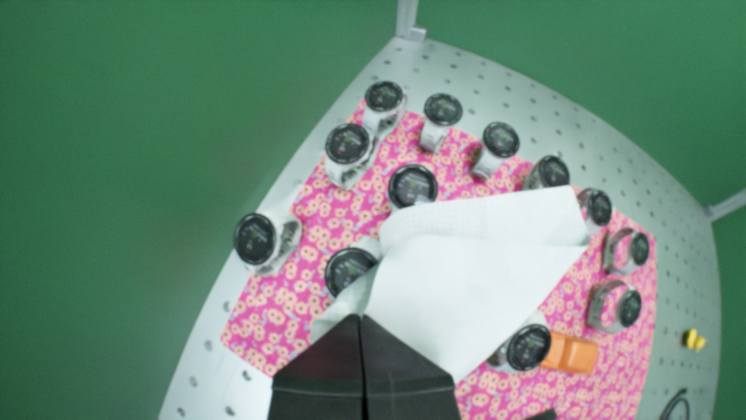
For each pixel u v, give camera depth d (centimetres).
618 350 17.1
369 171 27.3
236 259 22.4
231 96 15.4
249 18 13.0
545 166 21.2
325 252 23.1
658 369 14.3
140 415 10.1
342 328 10.5
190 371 16.3
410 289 15.7
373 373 5.8
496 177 27.6
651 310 18.8
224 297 20.5
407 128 30.4
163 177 12.1
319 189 26.1
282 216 19.0
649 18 15.5
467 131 30.9
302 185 27.9
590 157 30.7
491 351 14.1
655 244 23.7
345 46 27.6
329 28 22.6
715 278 18.8
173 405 13.9
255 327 19.4
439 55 39.2
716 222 23.5
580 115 35.3
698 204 28.1
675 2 10.3
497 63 39.8
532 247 13.7
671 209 27.0
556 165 21.1
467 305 14.5
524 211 18.3
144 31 6.8
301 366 5.9
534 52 33.9
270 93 19.5
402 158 28.3
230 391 16.1
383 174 27.2
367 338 9.1
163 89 9.8
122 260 9.9
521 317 13.8
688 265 21.3
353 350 7.7
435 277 15.4
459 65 38.1
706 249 22.4
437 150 27.6
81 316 6.4
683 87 18.1
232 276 21.6
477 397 16.9
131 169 9.5
